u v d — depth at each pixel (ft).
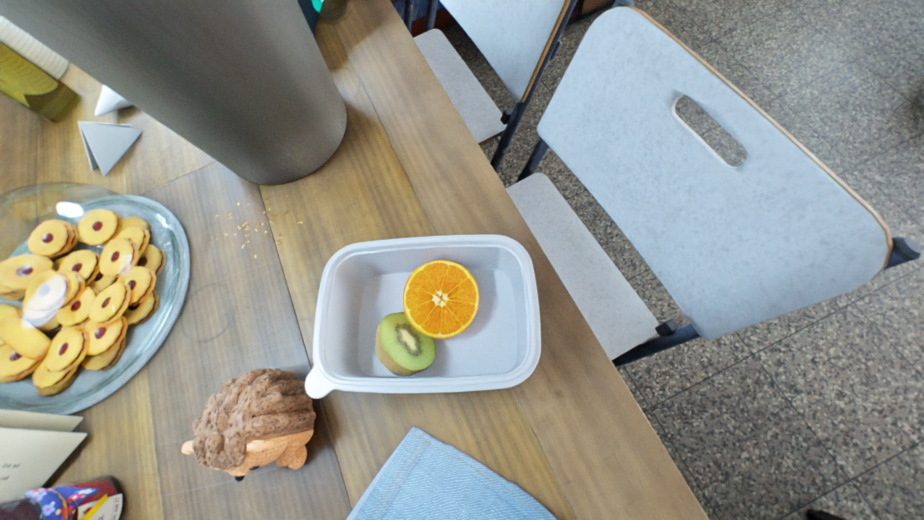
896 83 4.795
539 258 1.179
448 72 2.577
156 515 1.044
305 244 1.300
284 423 0.892
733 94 1.178
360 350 1.140
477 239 0.987
